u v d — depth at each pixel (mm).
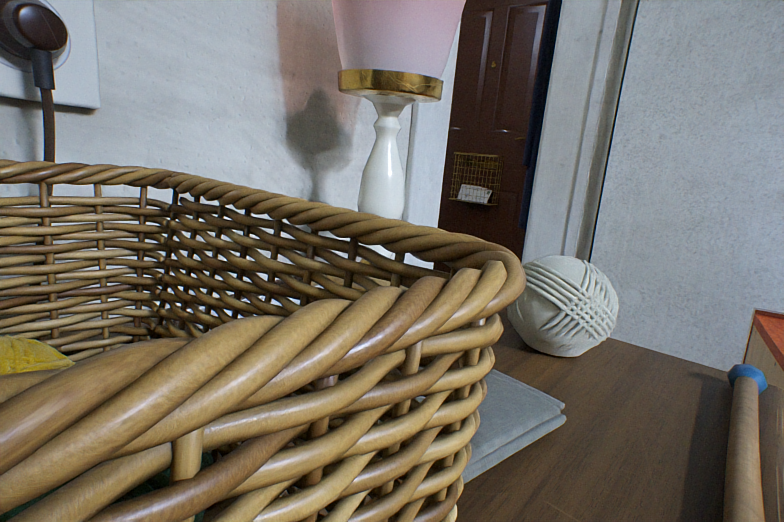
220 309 235
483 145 3496
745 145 1283
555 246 1609
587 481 252
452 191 3689
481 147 3506
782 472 286
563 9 1537
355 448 90
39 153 364
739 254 1315
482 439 250
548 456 269
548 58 1676
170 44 420
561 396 337
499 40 3353
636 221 1425
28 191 363
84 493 54
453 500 126
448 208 3725
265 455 72
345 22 427
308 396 75
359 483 94
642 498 245
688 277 1378
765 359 881
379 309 80
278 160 528
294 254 198
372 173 468
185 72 433
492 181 3481
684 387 372
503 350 405
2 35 315
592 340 381
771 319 971
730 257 1326
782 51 1236
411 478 109
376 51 419
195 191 243
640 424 312
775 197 1267
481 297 100
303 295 196
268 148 515
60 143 372
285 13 502
